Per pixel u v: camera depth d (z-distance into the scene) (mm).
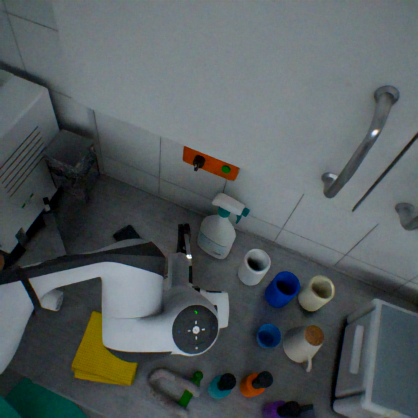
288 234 1119
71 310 997
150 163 1101
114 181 1224
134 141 1046
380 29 290
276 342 994
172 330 519
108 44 407
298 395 959
